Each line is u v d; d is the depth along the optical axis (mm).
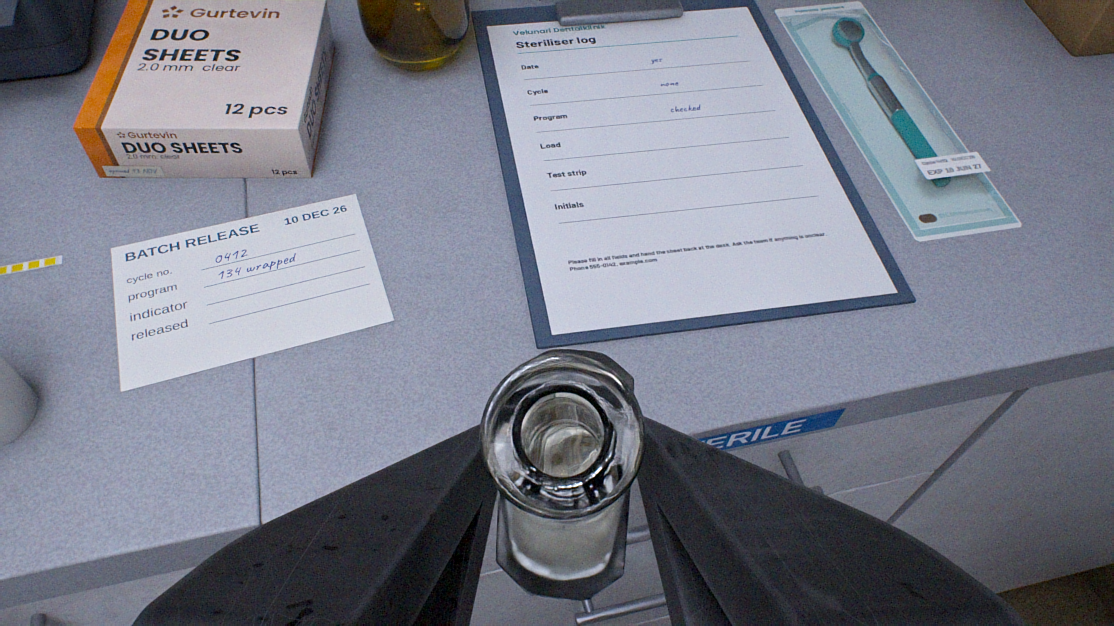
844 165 558
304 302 475
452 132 565
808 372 459
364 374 449
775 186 539
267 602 74
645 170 544
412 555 88
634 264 496
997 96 607
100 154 512
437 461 117
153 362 448
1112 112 600
